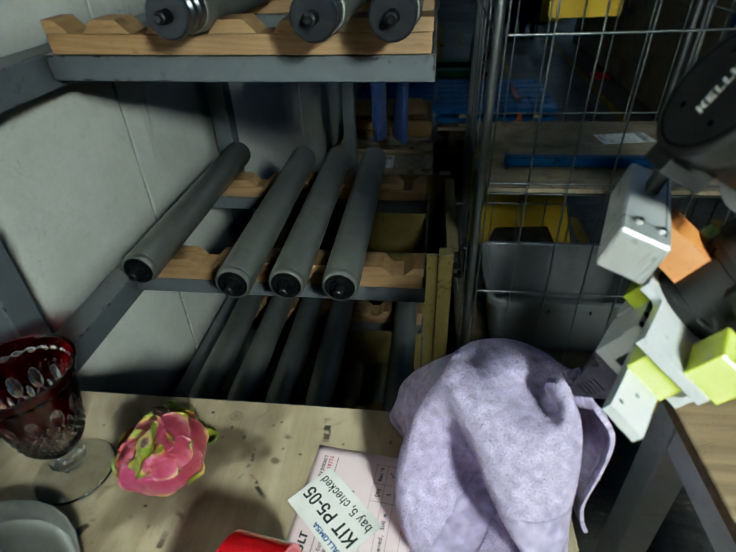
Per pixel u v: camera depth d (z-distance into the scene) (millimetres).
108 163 799
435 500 408
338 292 640
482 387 380
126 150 844
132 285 780
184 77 585
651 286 286
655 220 259
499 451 348
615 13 1460
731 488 443
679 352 258
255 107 1451
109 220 806
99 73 594
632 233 246
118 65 586
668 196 285
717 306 264
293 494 471
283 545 353
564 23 7455
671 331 266
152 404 565
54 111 683
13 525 448
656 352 250
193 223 809
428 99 2935
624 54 4682
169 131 980
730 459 465
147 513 461
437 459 412
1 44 599
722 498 437
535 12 6459
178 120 1013
